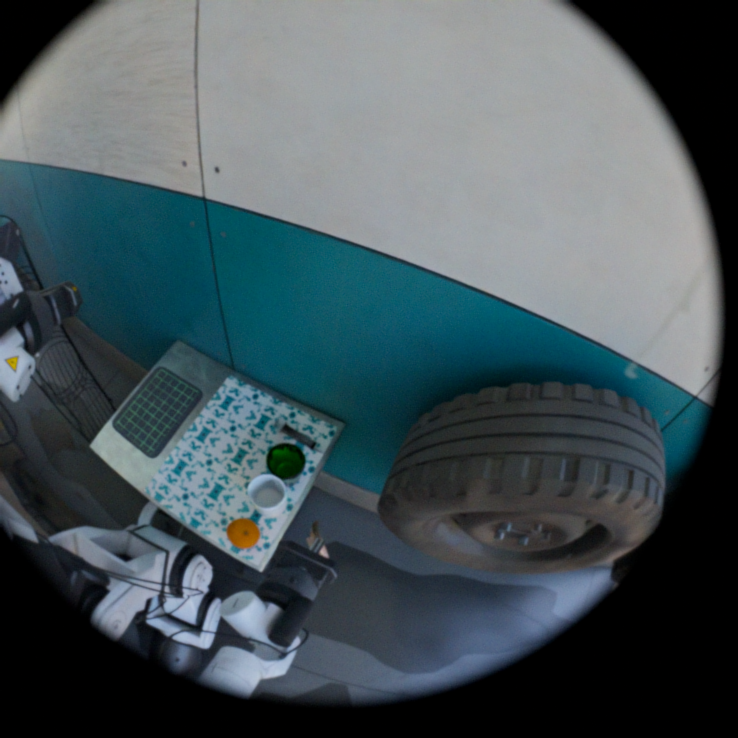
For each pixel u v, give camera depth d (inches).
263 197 21.28
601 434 13.79
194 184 22.96
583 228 13.65
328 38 13.10
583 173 12.05
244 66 15.61
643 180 10.30
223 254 26.40
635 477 11.61
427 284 20.26
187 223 25.95
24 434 48.07
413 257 19.53
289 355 31.14
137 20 14.68
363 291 22.77
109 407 57.05
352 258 21.47
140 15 14.34
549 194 13.63
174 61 16.56
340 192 18.85
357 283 22.57
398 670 29.79
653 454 12.61
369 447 36.16
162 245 29.35
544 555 21.98
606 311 15.41
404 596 39.77
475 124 13.32
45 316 14.95
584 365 18.20
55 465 46.07
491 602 37.55
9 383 10.67
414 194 17.07
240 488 28.77
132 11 14.14
